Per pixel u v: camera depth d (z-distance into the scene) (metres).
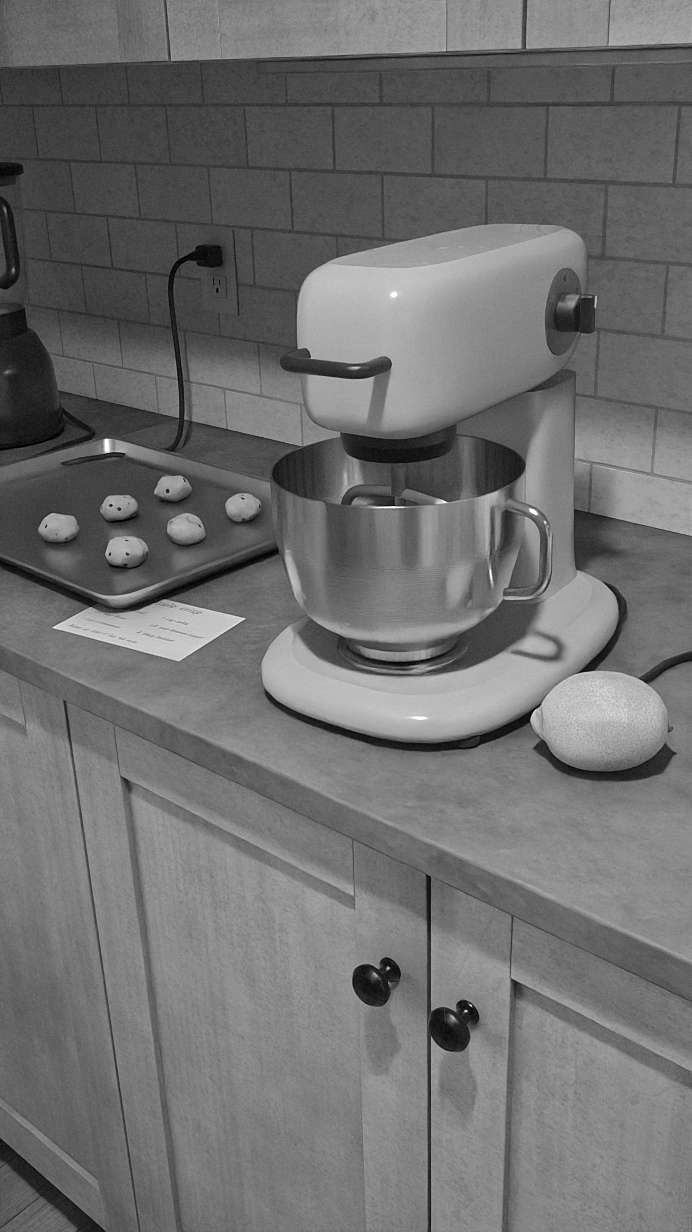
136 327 1.826
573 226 1.296
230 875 1.055
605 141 1.241
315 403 0.894
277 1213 1.199
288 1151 1.145
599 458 1.369
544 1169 0.905
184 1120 1.265
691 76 1.162
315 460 1.027
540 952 0.821
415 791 0.880
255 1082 1.144
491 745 0.935
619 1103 0.830
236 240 1.630
